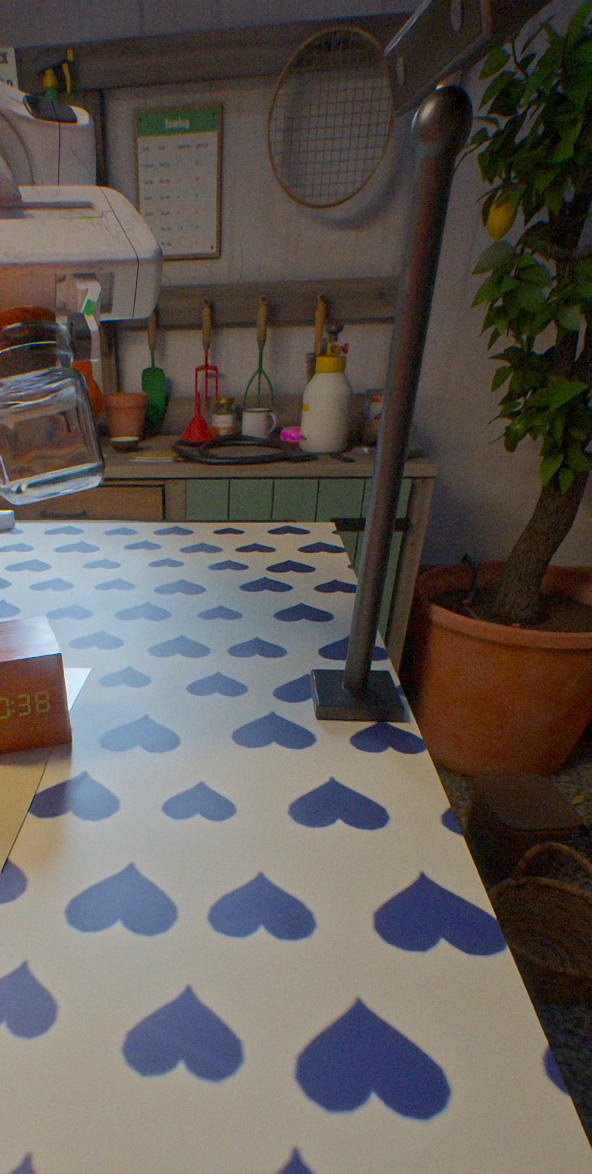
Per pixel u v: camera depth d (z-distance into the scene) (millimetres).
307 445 1688
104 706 489
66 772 418
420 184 317
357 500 1580
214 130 1674
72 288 385
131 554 813
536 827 1475
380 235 1755
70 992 279
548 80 1187
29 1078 248
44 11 1606
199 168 1719
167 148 1705
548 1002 1334
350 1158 221
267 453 1719
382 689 473
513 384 1605
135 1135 229
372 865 339
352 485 1563
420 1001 271
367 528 411
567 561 2149
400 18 1486
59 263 371
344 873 334
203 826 369
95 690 511
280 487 1587
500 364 1877
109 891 329
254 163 1709
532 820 1493
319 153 1681
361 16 1493
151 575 743
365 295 1802
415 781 399
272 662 544
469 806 1874
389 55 331
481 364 1883
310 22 1509
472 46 263
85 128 401
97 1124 233
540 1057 249
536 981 1310
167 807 384
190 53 1563
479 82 1573
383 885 326
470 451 2010
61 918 314
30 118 390
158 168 1730
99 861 347
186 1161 221
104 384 2000
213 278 1857
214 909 316
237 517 1640
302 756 425
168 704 489
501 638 1669
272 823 369
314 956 291
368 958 289
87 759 430
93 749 440
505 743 1865
